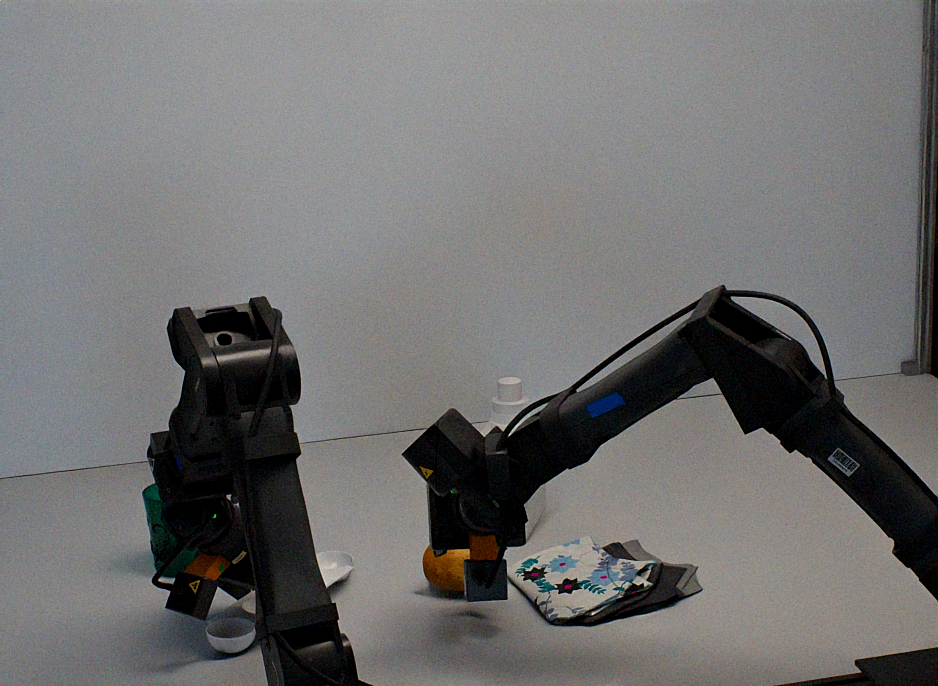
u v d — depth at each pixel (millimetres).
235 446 1630
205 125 2468
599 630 2013
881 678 1807
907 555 1736
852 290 2762
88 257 2477
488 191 2586
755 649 1956
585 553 2148
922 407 2664
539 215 2613
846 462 1736
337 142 2517
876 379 2792
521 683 1903
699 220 2673
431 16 2502
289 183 2516
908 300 2788
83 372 2517
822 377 1771
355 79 2500
